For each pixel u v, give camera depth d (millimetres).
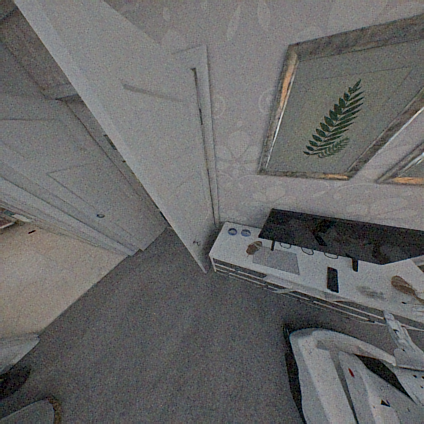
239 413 726
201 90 487
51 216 905
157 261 1578
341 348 758
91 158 952
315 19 312
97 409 757
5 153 633
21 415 665
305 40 339
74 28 167
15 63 644
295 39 342
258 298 1196
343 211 712
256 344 948
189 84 443
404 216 621
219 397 771
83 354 947
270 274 766
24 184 765
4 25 542
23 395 810
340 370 692
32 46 571
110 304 1211
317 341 768
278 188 734
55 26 153
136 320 1101
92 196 1022
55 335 1043
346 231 612
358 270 754
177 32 401
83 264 1590
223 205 1039
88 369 886
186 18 374
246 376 831
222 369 859
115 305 1202
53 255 1729
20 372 847
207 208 995
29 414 681
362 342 758
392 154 459
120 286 1346
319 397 599
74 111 829
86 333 1045
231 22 354
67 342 1005
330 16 303
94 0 181
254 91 448
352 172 528
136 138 283
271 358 889
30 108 666
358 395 552
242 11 336
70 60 172
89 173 966
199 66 436
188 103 468
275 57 376
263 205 885
